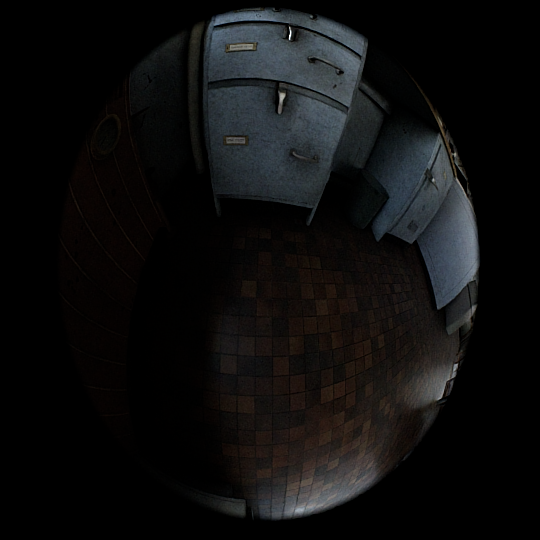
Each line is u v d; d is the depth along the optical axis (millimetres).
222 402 284
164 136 355
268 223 610
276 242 566
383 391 298
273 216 636
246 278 477
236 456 190
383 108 299
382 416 233
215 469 137
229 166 398
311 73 156
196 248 504
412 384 267
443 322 458
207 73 146
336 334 420
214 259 494
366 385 325
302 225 635
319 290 491
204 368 323
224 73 156
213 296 431
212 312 407
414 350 371
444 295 382
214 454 178
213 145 332
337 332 423
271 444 229
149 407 193
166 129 347
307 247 577
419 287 601
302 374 352
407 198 404
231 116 267
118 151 97
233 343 374
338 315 453
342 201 821
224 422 252
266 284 477
